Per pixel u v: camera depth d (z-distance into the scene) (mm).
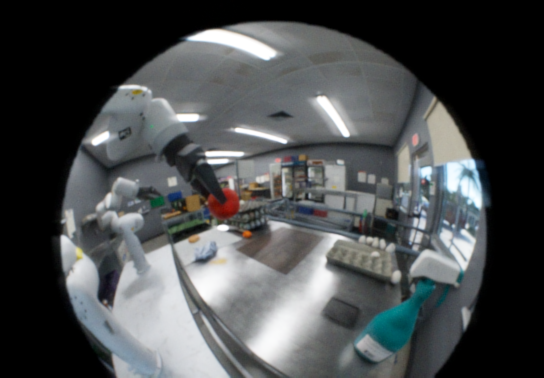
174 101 879
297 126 3003
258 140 4329
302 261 557
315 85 1048
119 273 1084
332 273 466
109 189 1555
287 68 706
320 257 573
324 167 4347
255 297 389
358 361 159
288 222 1115
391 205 3213
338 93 1127
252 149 5718
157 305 324
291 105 1819
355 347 191
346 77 643
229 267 540
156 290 393
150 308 301
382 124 1640
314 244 685
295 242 719
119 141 56
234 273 503
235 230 943
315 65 563
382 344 126
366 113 1479
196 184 237
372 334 154
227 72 674
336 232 867
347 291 372
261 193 7835
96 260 444
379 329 142
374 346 142
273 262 561
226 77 781
